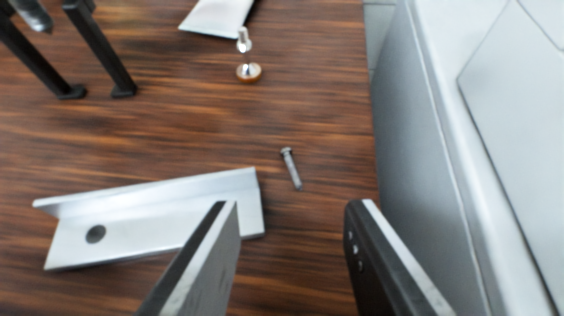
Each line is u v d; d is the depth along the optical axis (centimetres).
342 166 15.1
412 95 33.2
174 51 21.6
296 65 20.2
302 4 25.3
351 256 8.3
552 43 15.5
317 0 25.7
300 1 25.6
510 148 18.2
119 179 15.0
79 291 11.8
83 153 16.0
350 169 15.0
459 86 25.7
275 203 13.9
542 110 15.9
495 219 18.2
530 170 16.5
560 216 14.5
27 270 12.3
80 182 14.9
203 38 22.5
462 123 23.1
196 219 12.8
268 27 23.2
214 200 13.3
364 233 7.2
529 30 17.1
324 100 18.1
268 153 15.7
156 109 18.0
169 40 22.5
